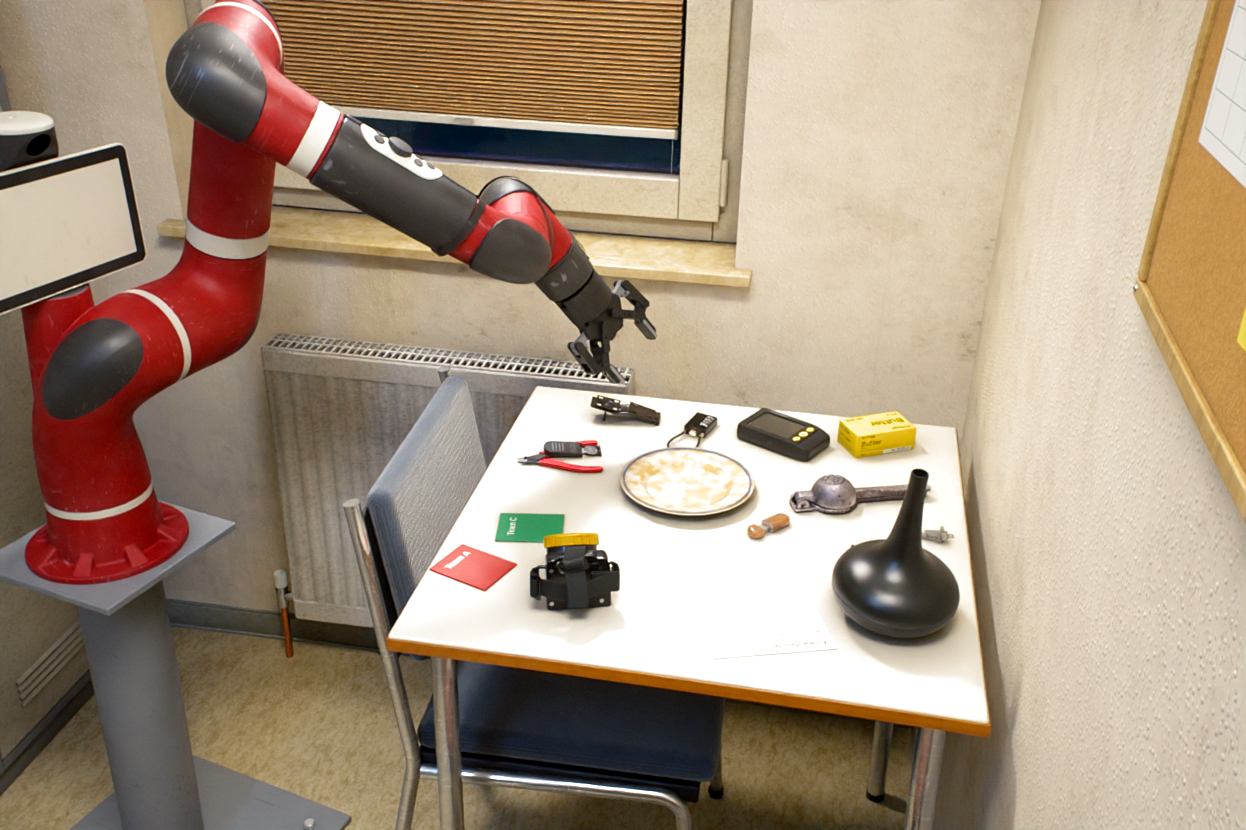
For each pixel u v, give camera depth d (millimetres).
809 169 1974
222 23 1436
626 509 1717
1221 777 719
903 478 1806
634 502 1734
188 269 1695
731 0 1978
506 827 2179
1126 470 988
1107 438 1063
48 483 1687
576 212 2212
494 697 1758
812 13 1869
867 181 1965
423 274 2194
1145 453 938
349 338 2284
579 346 1749
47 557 1739
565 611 1504
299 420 2269
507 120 2143
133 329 1591
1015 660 1400
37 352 1626
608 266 2074
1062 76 1526
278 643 2629
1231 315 739
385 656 1631
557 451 1835
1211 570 764
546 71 2103
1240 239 740
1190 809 768
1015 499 1504
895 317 2058
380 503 1566
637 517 1698
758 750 2356
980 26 1834
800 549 1634
